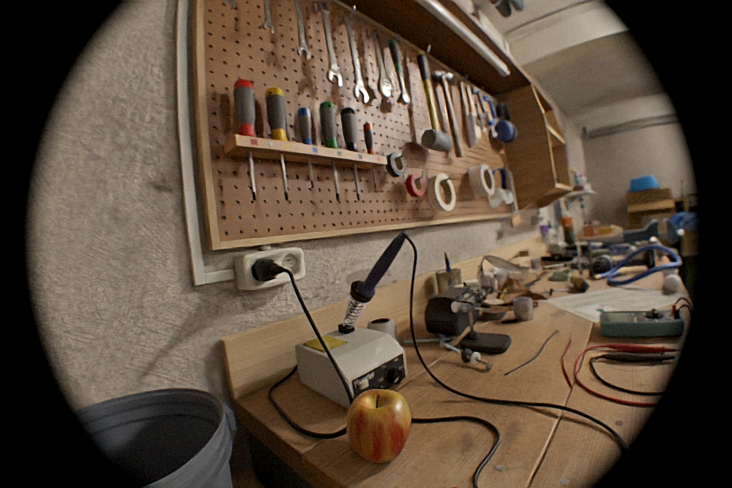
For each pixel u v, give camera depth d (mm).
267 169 527
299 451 314
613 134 4081
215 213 454
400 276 809
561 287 862
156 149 421
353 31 725
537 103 1330
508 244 1430
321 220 603
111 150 377
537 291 864
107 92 372
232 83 490
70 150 338
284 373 516
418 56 862
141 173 405
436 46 986
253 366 477
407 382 449
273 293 541
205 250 464
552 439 270
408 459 283
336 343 450
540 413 317
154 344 398
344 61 691
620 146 4034
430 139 829
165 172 429
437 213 928
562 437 268
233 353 457
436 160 953
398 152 739
